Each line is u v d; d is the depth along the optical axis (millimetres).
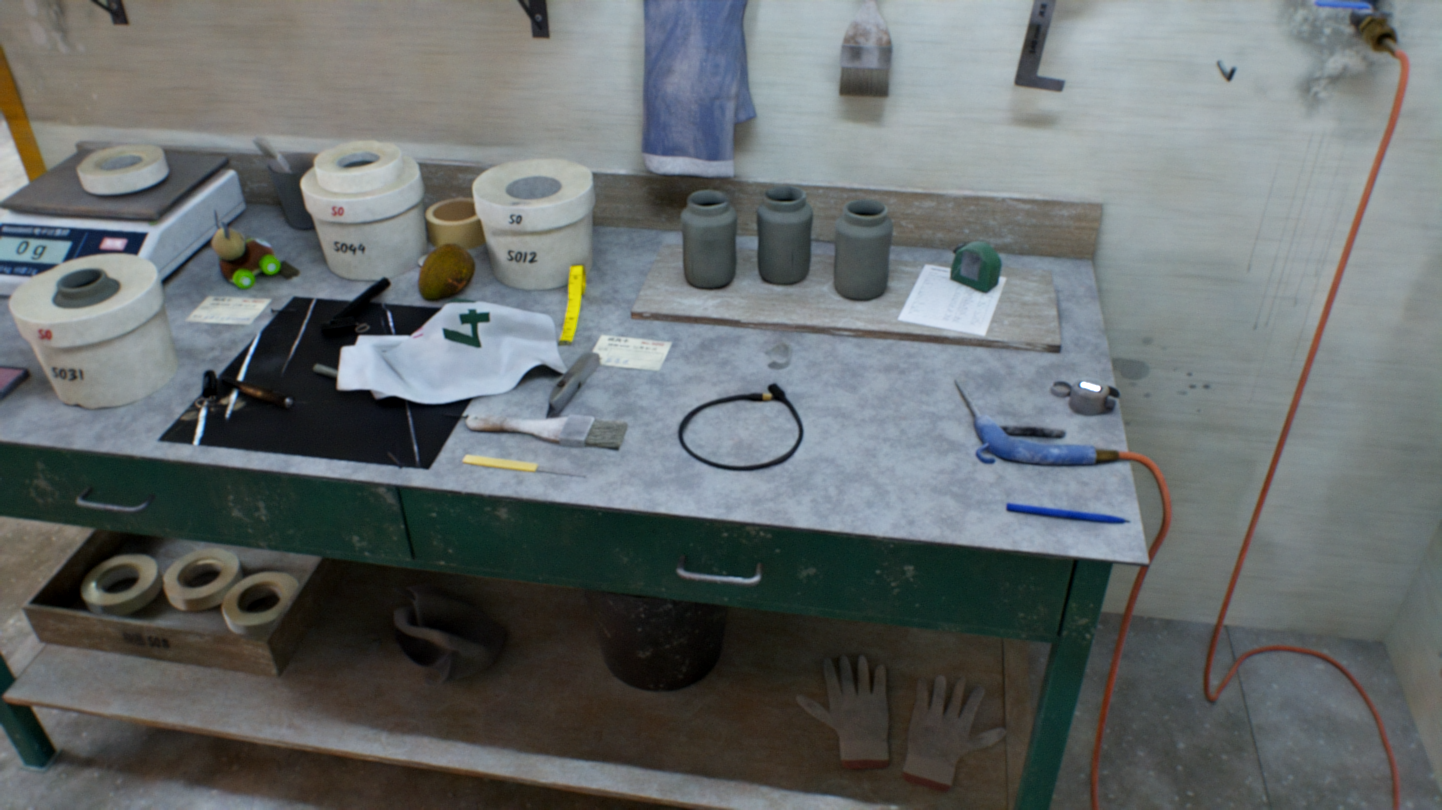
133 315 1463
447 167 1917
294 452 1422
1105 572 1292
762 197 1846
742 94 1741
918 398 1499
